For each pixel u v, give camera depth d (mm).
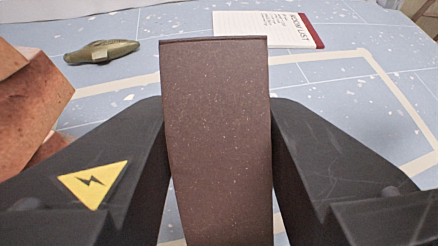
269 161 87
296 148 70
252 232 92
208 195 85
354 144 76
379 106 358
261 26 426
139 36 376
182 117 78
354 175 60
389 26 554
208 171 83
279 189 79
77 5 376
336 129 84
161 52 73
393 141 319
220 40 76
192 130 79
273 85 347
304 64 389
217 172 84
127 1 419
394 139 322
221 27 406
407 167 295
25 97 103
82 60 305
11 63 93
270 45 394
